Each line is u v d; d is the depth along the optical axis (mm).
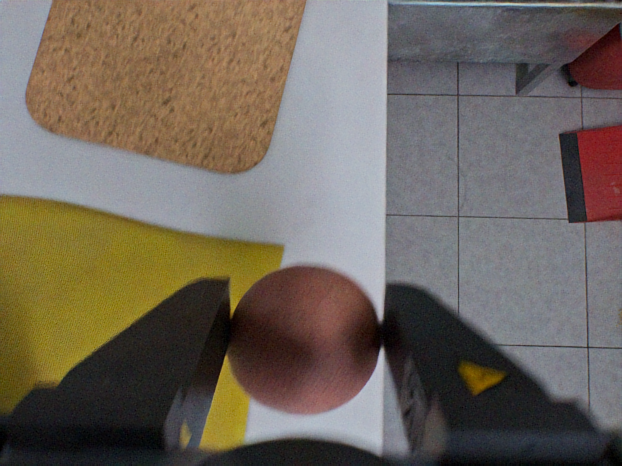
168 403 103
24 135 325
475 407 104
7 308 314
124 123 320
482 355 134
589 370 1181
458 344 139
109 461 96
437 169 1234
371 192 316
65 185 321
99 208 319
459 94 1251
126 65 324
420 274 1212
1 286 315
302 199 317
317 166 318
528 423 100
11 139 325
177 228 317
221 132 318
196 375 126
